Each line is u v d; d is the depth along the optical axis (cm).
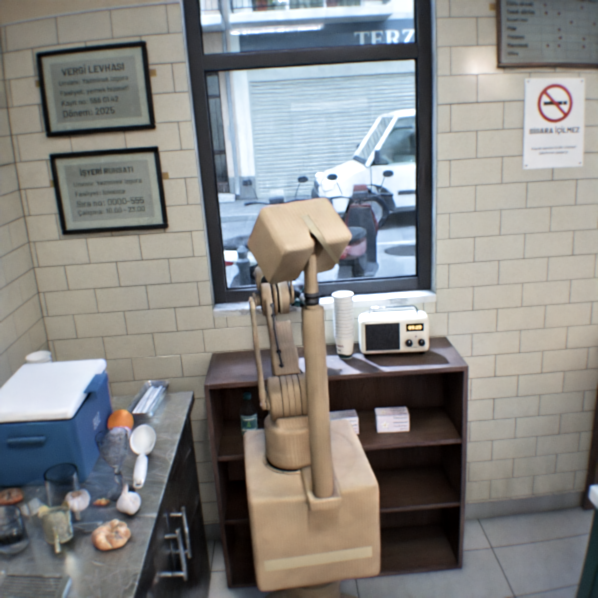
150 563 144.7
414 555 252.1
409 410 251.6
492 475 268.1
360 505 152.7
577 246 239.2
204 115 227.5
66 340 242.6
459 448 232.0
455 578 239.6
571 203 234.2
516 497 272.0
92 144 221.3
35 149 221.0
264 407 152.8
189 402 204.1
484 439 262.7
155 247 233.1
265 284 184.1
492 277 241.6
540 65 216.5
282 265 126.8
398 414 234.1
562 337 250.2
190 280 237.4
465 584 235.8
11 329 210.7
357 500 152.2
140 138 221.4
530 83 220.2
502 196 232.4
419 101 228.9
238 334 244.6
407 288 250.0
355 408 253.0
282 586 156.9
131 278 236.3
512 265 240.5
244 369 227.5
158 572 151.7
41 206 227.0
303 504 150.5
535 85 220.4
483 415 259.3
